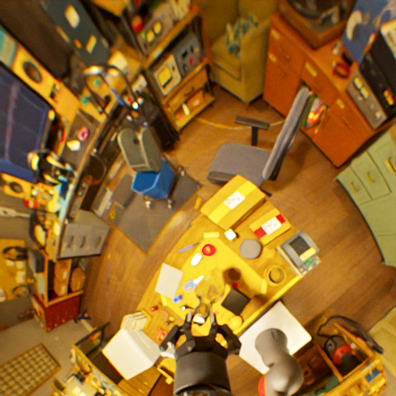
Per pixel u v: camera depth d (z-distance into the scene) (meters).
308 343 1.877
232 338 0.229
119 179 0.672
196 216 1.121
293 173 0.856
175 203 1.015
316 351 1.719
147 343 0.988
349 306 1.608
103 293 1.437
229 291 0.662
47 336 0.853
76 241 0.652
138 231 1.115
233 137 0.602
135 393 1.445
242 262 0.641
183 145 0.604
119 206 0.883
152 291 0.692
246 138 0.613
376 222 0.855
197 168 0.810
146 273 1.384
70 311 1.230
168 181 0.731
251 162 0.567
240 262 0.641
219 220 0.460
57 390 0.686
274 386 0.588
